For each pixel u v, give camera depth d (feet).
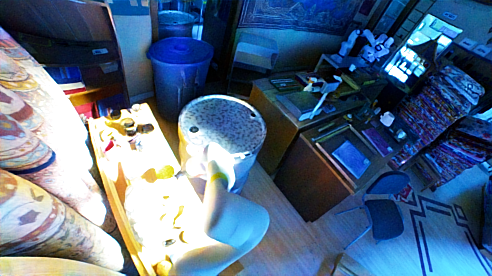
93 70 5.338
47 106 2.041
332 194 5.654
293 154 6.256
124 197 2.958
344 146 5.825
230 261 1.256
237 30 8.246
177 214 3.122
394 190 6.569
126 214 2.580
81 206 2.107
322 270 6.281
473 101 6.552
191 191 3.417
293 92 6.184
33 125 1.528
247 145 4.611
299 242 6.629
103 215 2.628
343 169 5.184
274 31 9.522
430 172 9.558
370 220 5.923
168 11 7.958
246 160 4.764
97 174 3.448
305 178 6.261
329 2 9.422
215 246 1.357
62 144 1.865
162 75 5.908
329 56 10.581
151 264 2.573
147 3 5.021
